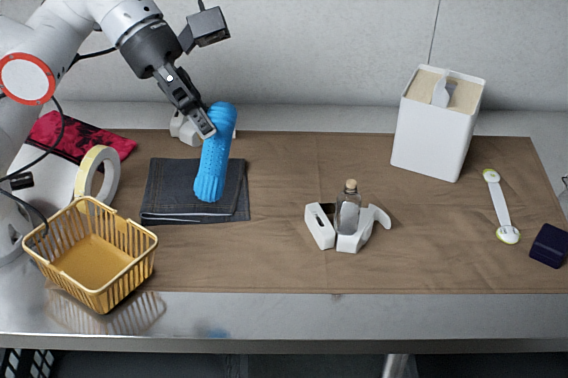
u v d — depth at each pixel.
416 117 1.227
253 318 1.038
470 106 1.222
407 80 1.430
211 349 1.026
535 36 1.362
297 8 1.317
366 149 1.350
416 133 1.248
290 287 1.085
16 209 1.104
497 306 1.070
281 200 1.233
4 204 1.062
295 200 1.234
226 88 1.436
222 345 1.019
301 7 1.316
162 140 1.348
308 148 1.346
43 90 0.875
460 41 1.369
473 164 1.328
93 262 1.102
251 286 1.083
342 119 1.422
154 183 1.225
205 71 1.408
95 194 1.227
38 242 1.079
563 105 1.476
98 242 1.133
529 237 1.185
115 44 0.911
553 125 1.438
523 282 1.107
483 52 1.387
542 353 1.804
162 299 1.058
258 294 1.073
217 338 1.009
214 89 1.437
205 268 1.107
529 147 1.376
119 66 1.395
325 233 1.124
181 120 1.337
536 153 1.362
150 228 1.169
